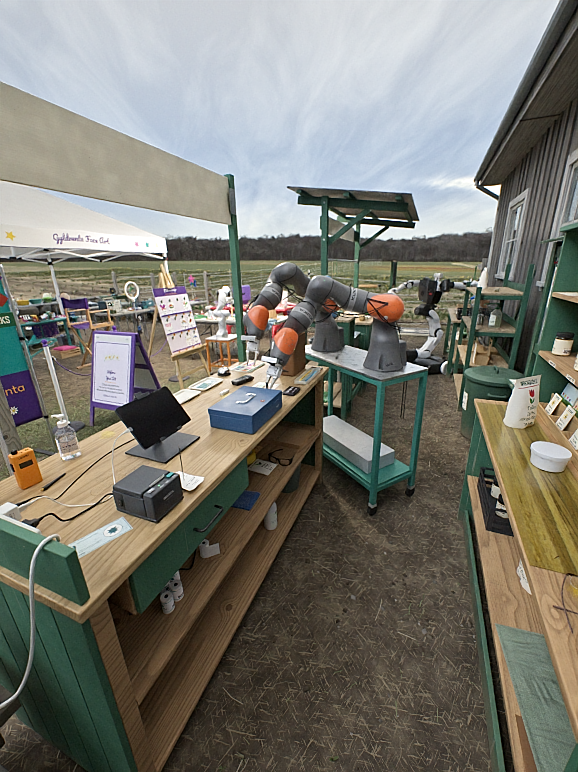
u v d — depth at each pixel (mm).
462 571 1737
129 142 1345
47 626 765
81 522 885
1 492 1015
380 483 2107
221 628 1372
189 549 983
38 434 3323
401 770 1057
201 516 1024
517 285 3455
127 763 863
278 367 1726
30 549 666
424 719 1175
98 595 685
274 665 1345
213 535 1408
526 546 873
